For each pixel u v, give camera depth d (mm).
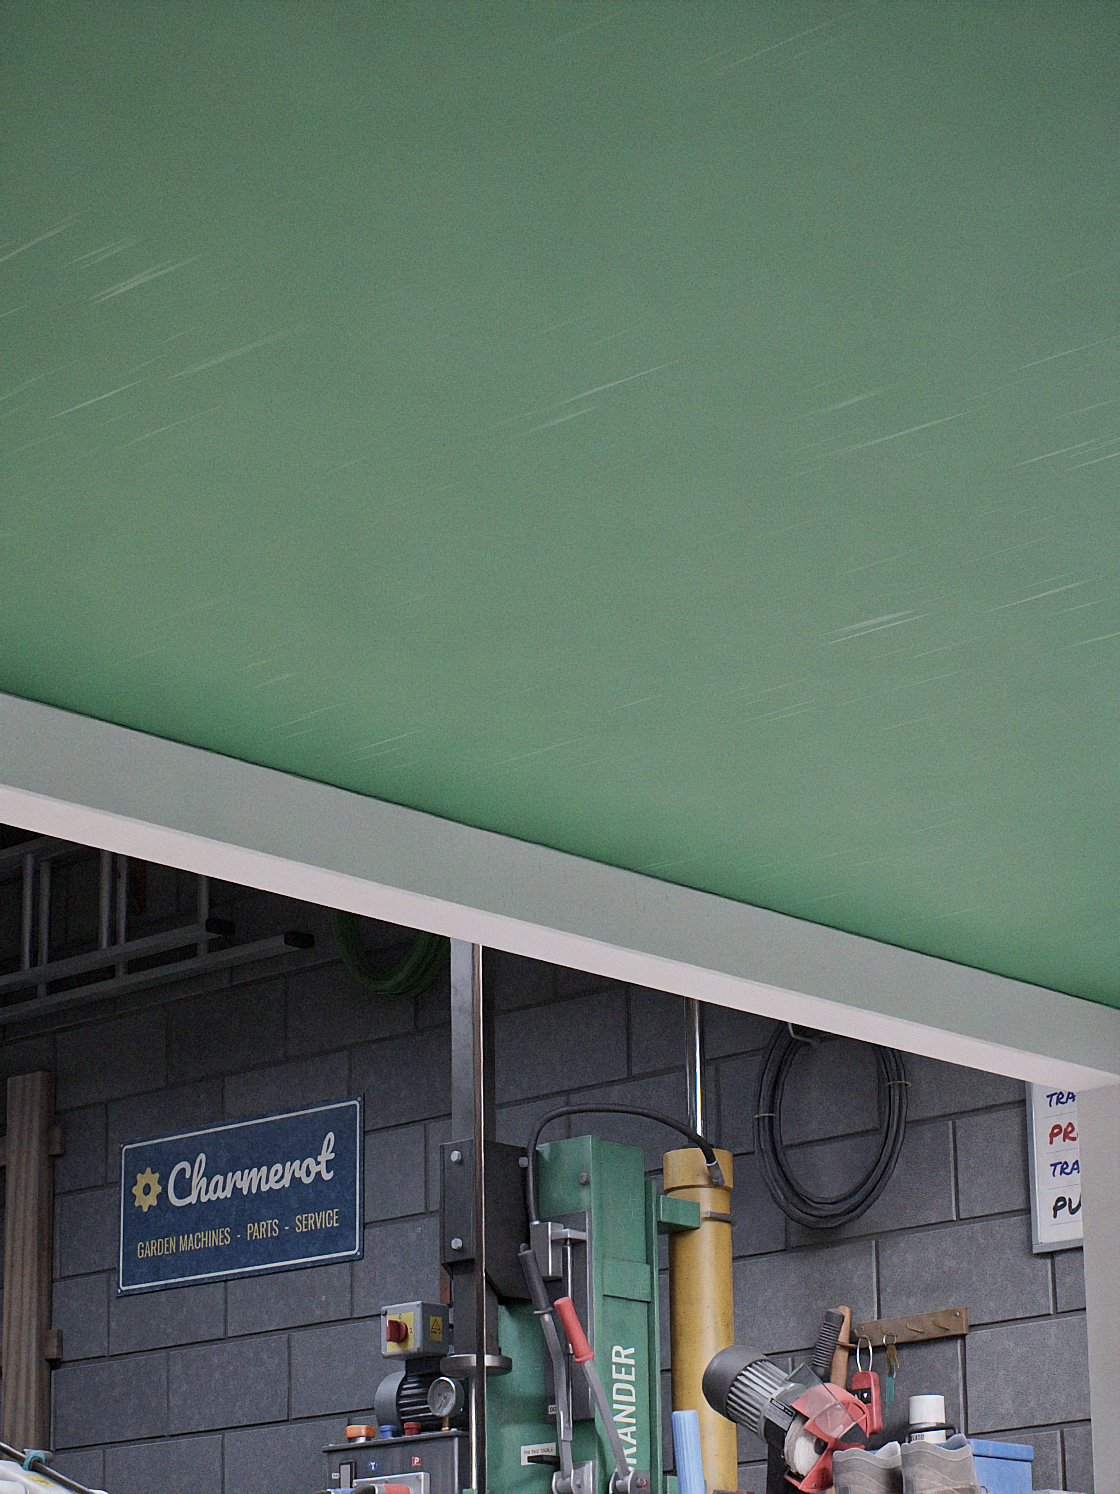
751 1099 7176
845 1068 7033
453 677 1417
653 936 1684
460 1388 6816
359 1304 7785
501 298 1084
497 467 1211
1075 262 1065
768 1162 7029
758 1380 6049
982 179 1012
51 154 988
